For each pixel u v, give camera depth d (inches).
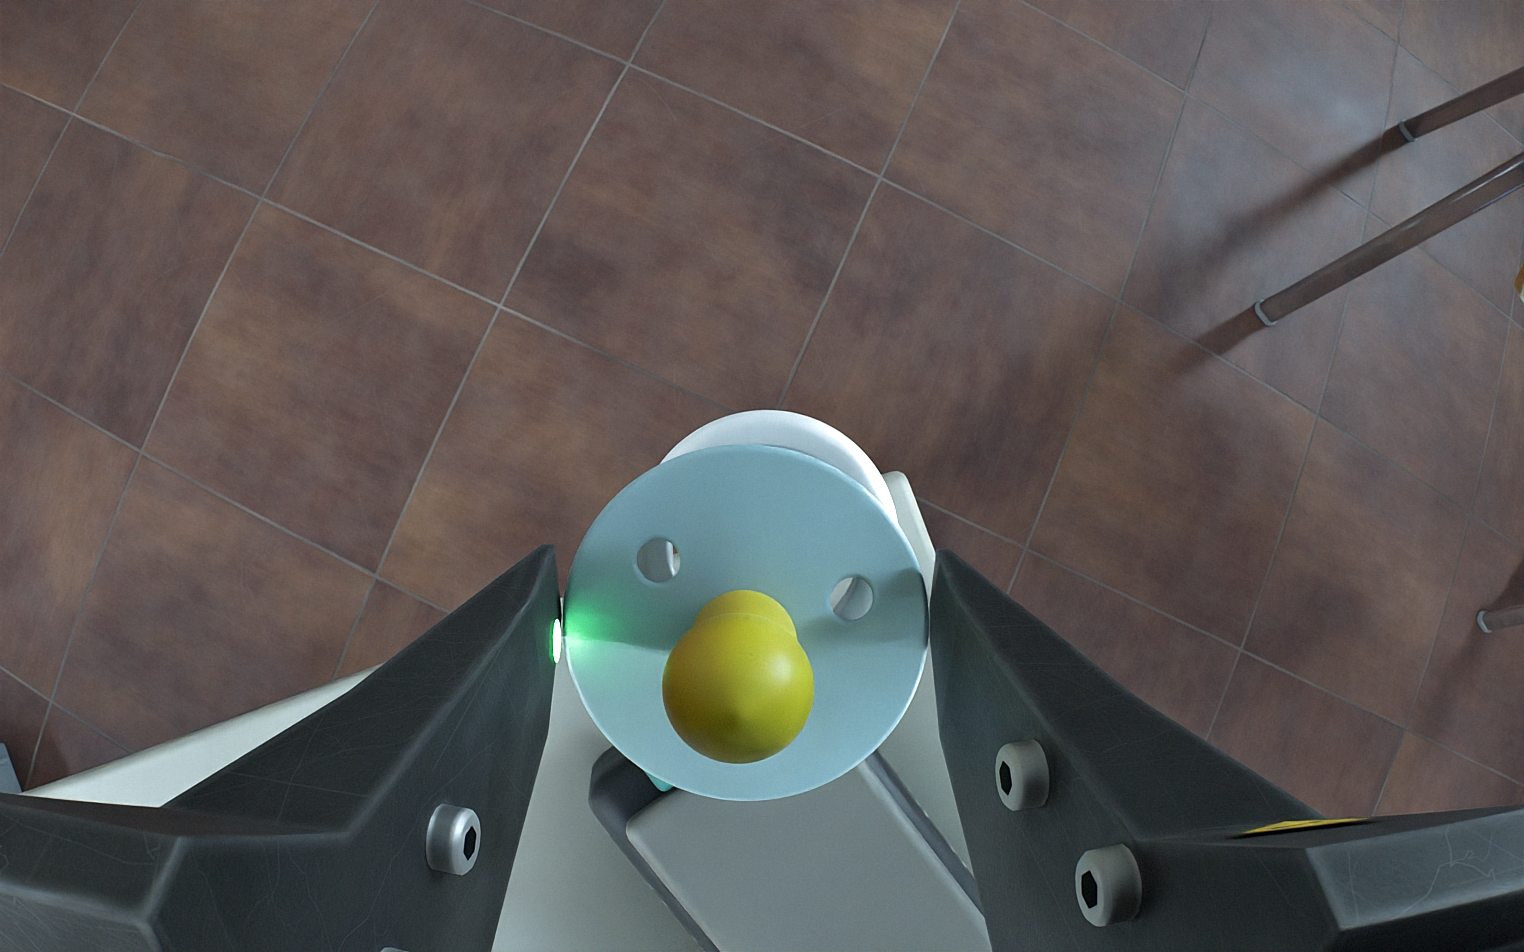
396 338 42.51
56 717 38.97
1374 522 47.82
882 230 45.58
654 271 44.14
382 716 3.38
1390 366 48.73
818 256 45.11
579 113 44.31
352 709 3.41
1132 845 2.83
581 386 43.35
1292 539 47.05
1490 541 48.90
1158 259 47.28
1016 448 45.53
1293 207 48.68
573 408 43.24
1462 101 43.97
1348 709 46.81
